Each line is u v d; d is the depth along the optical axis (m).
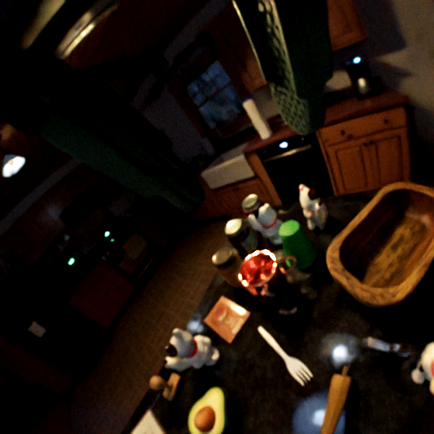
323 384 0.178
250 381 0.243
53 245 2.025
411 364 0.117
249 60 1.215
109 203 2.845
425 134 1.005
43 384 1.031
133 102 2.474
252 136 1.988
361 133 1.014
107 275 2.172
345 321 0.237
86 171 2.301
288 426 0.148
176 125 2.506
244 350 0.302
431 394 0.072
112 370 1.435
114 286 2.218
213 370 0.294
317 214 0.381
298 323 0.289
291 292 0.352
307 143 1.302
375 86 1.034
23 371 0.915
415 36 0.535
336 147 1.199
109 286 2.162
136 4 0.749
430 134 0.968
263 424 0.166
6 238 1.314
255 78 1.327
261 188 1.899
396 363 0.133
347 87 1.191
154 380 0.260
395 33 0.618
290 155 1.458
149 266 2.670
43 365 1.142
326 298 0.293
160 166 0.054
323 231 0.421
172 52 1.632
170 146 0.073
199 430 0.159
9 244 1.339
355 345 0.196
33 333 1.135
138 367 1.346
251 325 0.342
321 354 0.219
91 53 0.967
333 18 0.677
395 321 0.178
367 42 0.809
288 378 0.216
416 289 0.183
